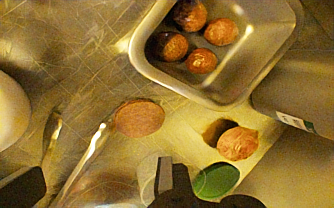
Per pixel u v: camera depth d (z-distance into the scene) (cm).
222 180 39.8
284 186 41.2
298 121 28.1
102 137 26.1
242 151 34.1
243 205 5.6
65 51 21.3
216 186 39.9
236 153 33.7
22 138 23.2
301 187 39.0
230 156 33.0
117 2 21.2
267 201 42.2
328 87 23.4
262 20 26.4
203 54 24.3
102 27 21.7
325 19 31.7
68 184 27.2
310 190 37.7
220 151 34.1
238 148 32.8
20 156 23.9
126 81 25.1
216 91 27.4
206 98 22.8
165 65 26.1
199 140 34.0
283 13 23.5
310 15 32.1
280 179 42.4
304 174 39.7
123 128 26.1
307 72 26.0
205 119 32.6
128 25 22.6
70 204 29.4
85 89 23.6
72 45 21.3
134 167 31.1
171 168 9.0
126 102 26.1
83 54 22.0
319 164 38.6
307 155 40.9
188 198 6.4
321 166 38.3
